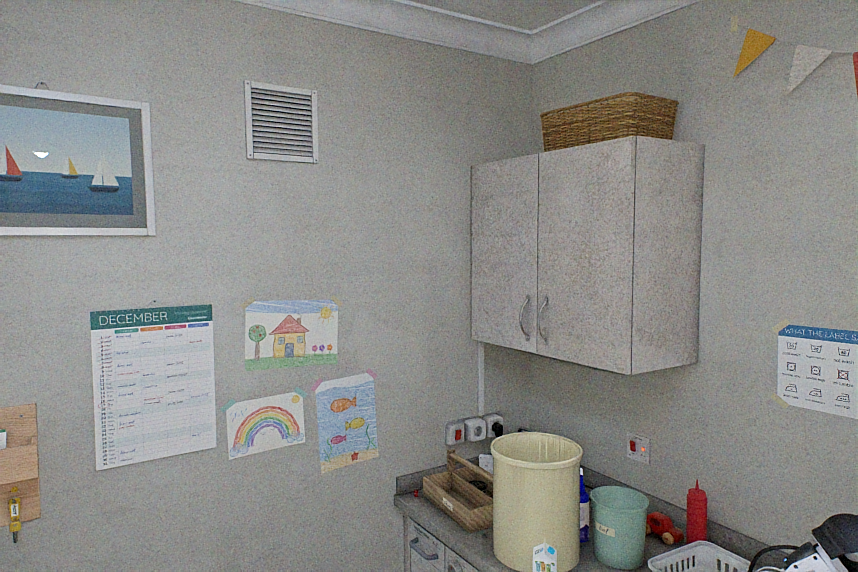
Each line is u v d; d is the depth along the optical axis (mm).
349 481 2020
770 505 1653
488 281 2123
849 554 895
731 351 1720
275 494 1881
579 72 2147
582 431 2213
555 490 1597
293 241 1861
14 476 1439
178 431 1707
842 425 1496
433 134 2118
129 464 1651
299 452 1916
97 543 1622
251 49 1759
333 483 1988
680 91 1817
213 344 1743
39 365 1525
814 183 1521
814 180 1521
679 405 1868
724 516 1766
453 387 2234
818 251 1520
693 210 1746
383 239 2034
